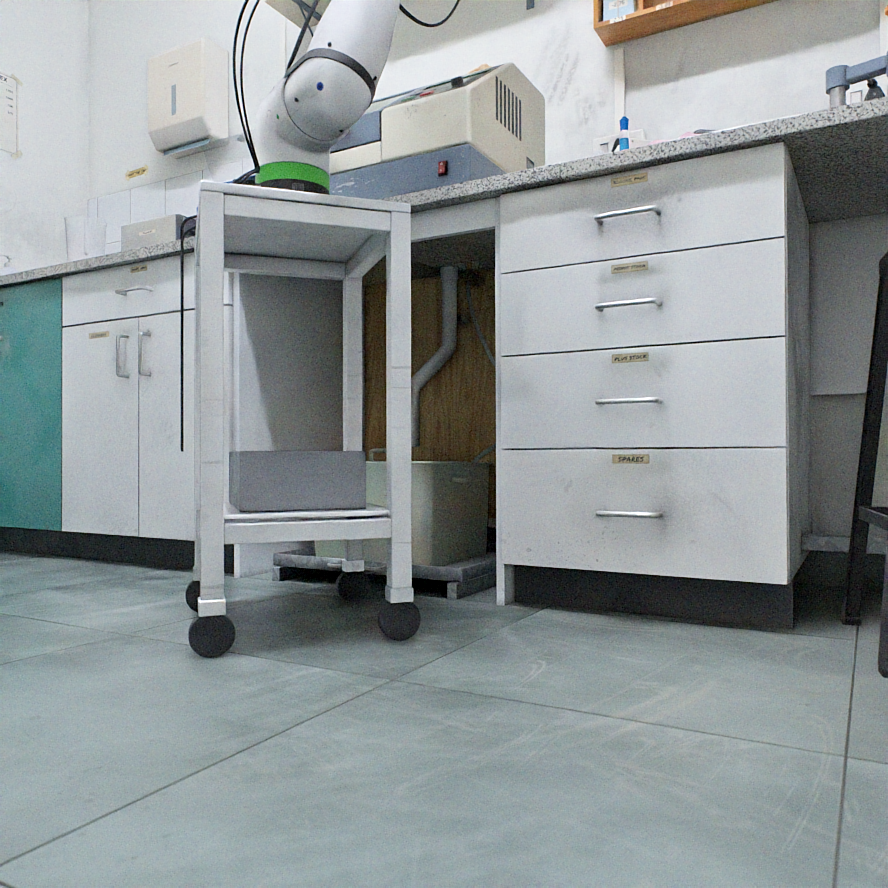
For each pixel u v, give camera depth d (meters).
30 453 2.337
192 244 1.966
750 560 1.321
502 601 1.572
